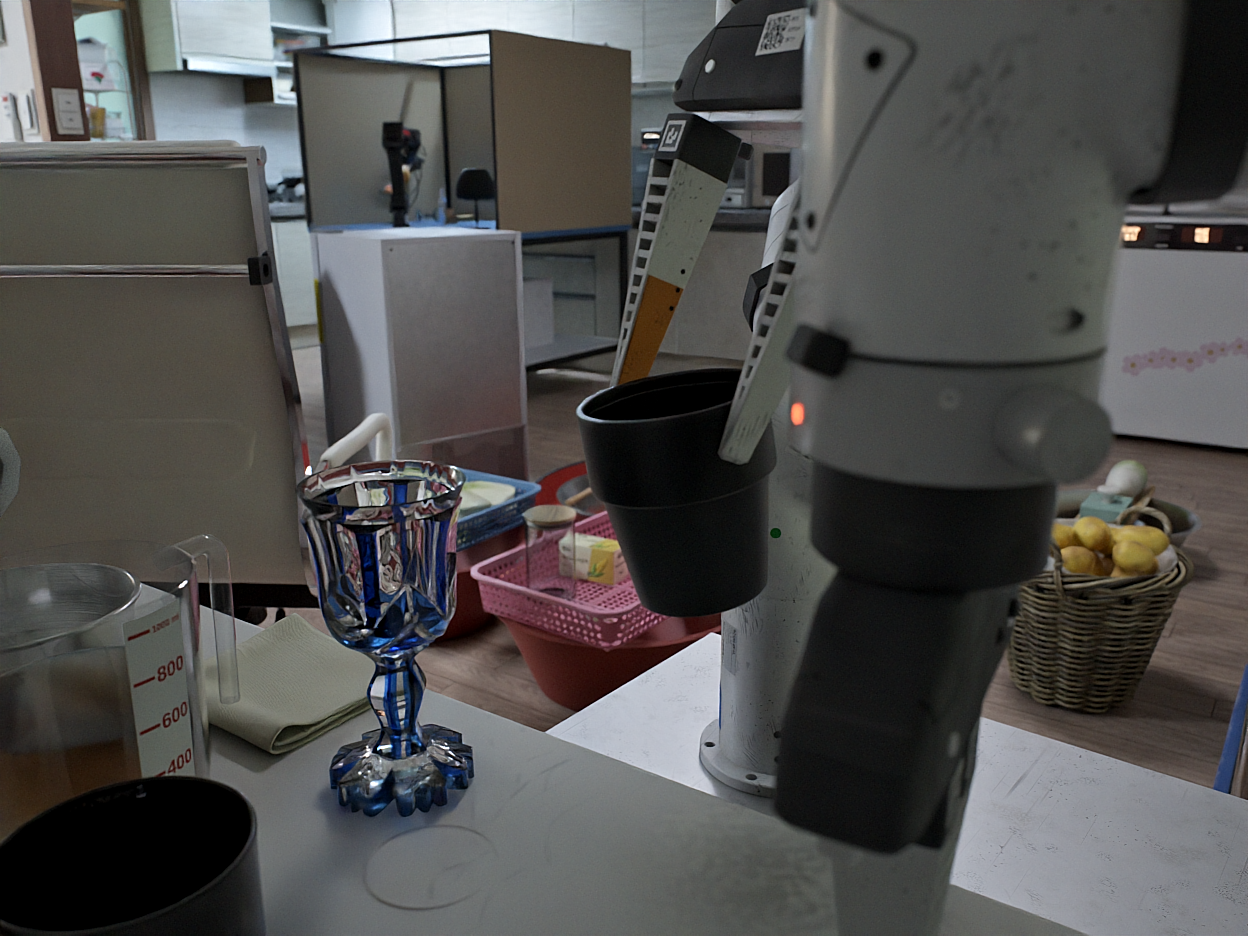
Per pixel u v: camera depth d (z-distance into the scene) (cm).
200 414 138.4
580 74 456.6
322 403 487.7
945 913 45.6
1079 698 204.4
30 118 289.2
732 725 80.7
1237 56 20.5
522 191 436.9
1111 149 22.0
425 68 541.0
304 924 45.1
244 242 127.2
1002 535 24.8
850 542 26.0
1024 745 85.4
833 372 23.8
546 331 505.1
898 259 22.6
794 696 24.5
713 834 51.1
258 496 141.7
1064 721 203.3
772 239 83.0
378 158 524.5
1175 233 380.3
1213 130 21.4
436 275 305.0
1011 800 78.0
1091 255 22.6
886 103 21.9
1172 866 70.5
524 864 49.0
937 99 21.3
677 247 49.4
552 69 440.8
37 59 281.7
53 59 284.8
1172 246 381.8
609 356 554.3
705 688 95.1
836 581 26.0
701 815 52.6
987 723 88.8
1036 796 78.5
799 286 25.7
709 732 85.7
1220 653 231.5
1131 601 192.7
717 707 91.7
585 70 459.0
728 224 490.3
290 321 623.2
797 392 26.2
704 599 45.6
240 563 144.5
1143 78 21.2
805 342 23.7
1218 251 373.9
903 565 25.2
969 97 21.1
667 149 49.0
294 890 47.3
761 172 506.8
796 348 24.0
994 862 71.0
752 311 81.4
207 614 77.0
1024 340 22.6
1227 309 376.6
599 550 216.9
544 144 443.9
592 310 546.9
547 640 193.7
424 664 228.3
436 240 302.6
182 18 566.3
